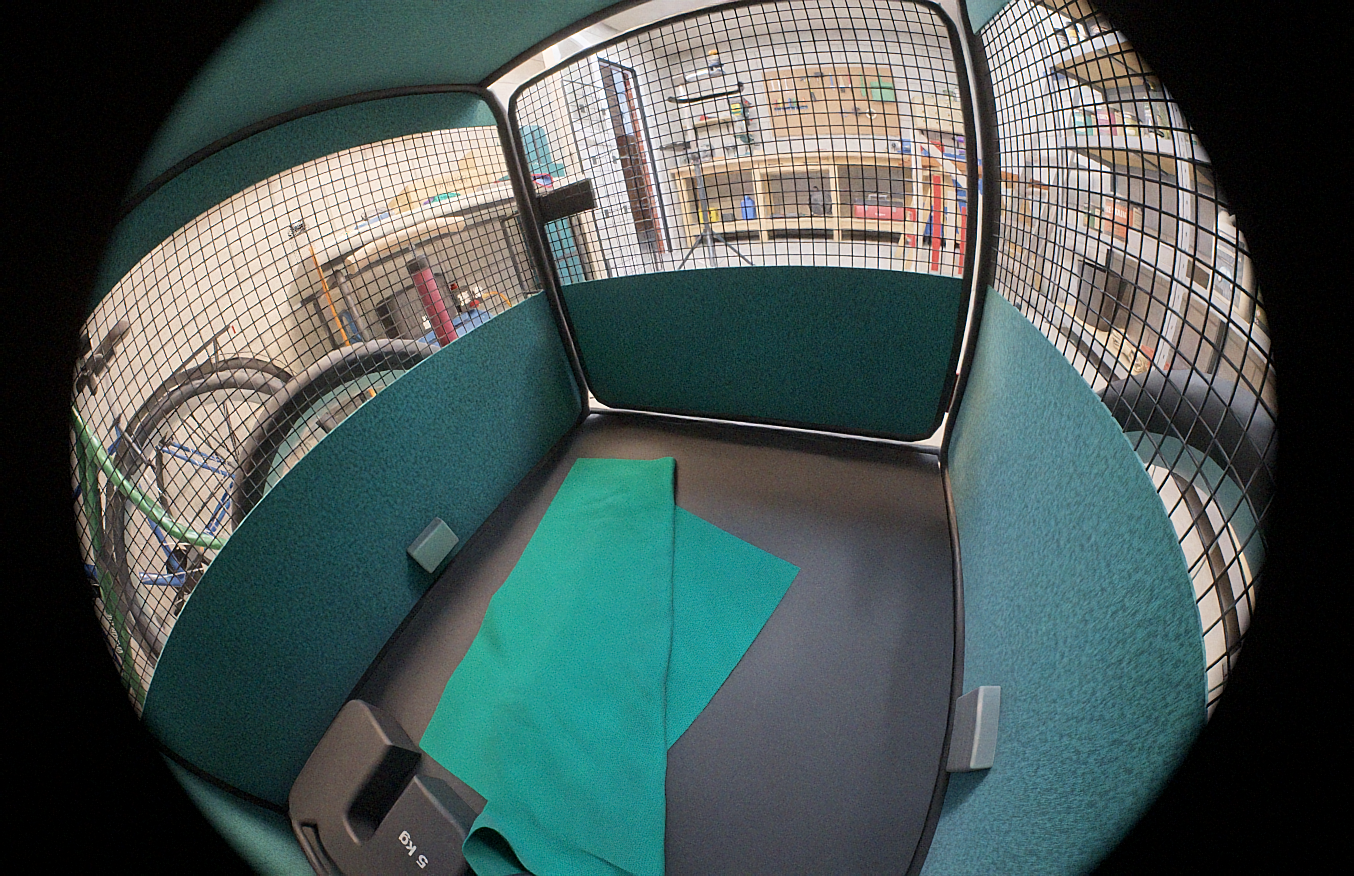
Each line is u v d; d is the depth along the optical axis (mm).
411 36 111
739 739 209
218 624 106
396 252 1047
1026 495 175
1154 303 432
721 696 241
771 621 286
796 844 129
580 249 1429
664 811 163
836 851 116
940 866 62
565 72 1286
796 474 423
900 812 124
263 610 162
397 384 314
